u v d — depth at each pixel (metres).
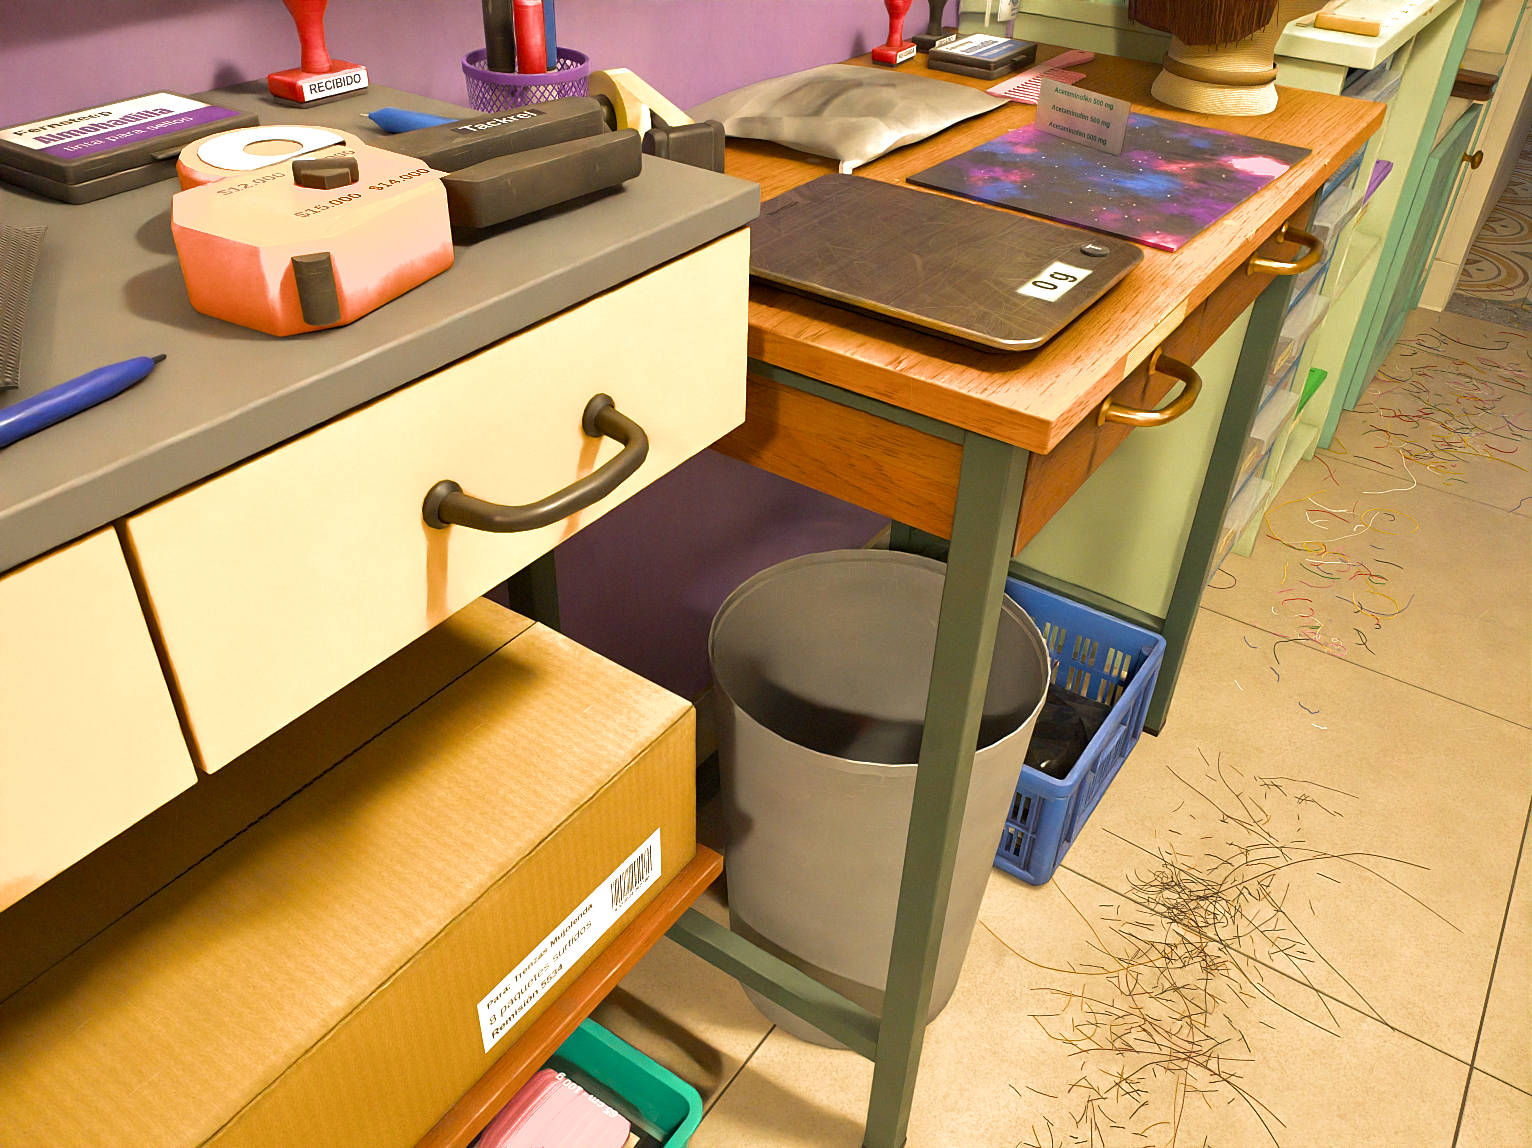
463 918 0.672
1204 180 0.952
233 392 0.409
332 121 0.661
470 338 0.476
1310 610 1.861
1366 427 2.352
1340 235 1.667
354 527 0.464
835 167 0.953
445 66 0.838
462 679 0.816
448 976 0.679
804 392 0.790
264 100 0.689
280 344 0.440
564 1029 0.788
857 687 1.287
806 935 1.120
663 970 1.292
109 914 0.652
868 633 1.249
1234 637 1.799
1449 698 1.707
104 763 0.408
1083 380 0.667
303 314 0.440
